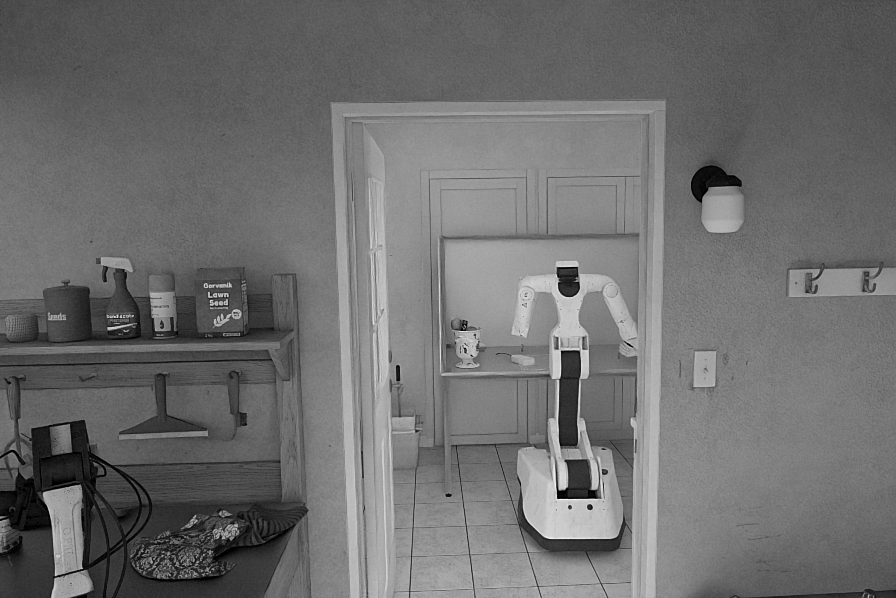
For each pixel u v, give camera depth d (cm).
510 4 174.1
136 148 174.4
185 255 178.2
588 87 177.5
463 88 176.1
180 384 179.0
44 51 170.5
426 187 446.1
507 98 176.9
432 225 448.3
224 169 176.0
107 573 111.5
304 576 183.2
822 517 195.0
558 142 447.4
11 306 175.0
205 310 163.6
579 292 331.4
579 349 331.1
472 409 465.4
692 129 180.0
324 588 191.0
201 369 178.8
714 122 180.0
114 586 138.6
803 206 183.8
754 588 196.7
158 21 170.9
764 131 180.9
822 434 191.9
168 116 173.8
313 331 182.1
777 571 196.4
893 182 184.1
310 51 173.4
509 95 176.9
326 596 191.3
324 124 175.7
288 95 174.4
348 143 181.2
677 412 189.2
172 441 184.0
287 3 171.7
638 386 195.5
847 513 195.2
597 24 175.7
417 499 377.5
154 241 177.4
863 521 195.7
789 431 191.4
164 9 170.6
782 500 193.8
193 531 159.1
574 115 182.9
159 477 181.8
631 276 442.5
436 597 277.1
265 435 184.9
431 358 459.9
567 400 338.1
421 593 280.4
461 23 174.2
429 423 465.3
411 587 285.2
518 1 174.1
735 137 180.7
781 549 195.6
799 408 190.7
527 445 466.6
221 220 177.5
